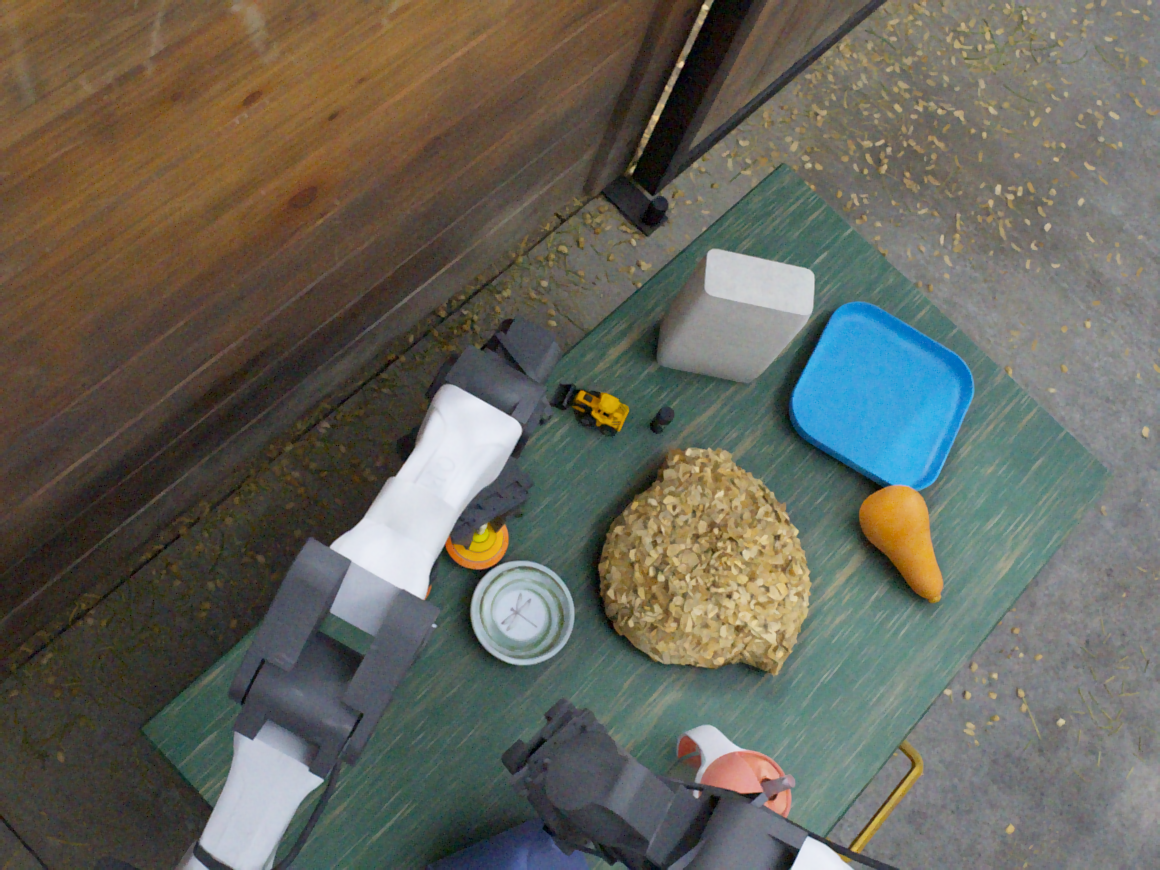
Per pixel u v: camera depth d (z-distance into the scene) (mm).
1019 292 2102
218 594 1660
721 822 807
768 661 1171
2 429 1098
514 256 1925
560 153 1746
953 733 1808
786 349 1328
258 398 1559
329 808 1077
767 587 1176
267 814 815
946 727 1809
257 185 1115
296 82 1030
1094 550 1961
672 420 1272
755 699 1189
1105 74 2313
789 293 1159
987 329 2062
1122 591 1946
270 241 1227
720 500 1190
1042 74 2280
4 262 904
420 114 1270
